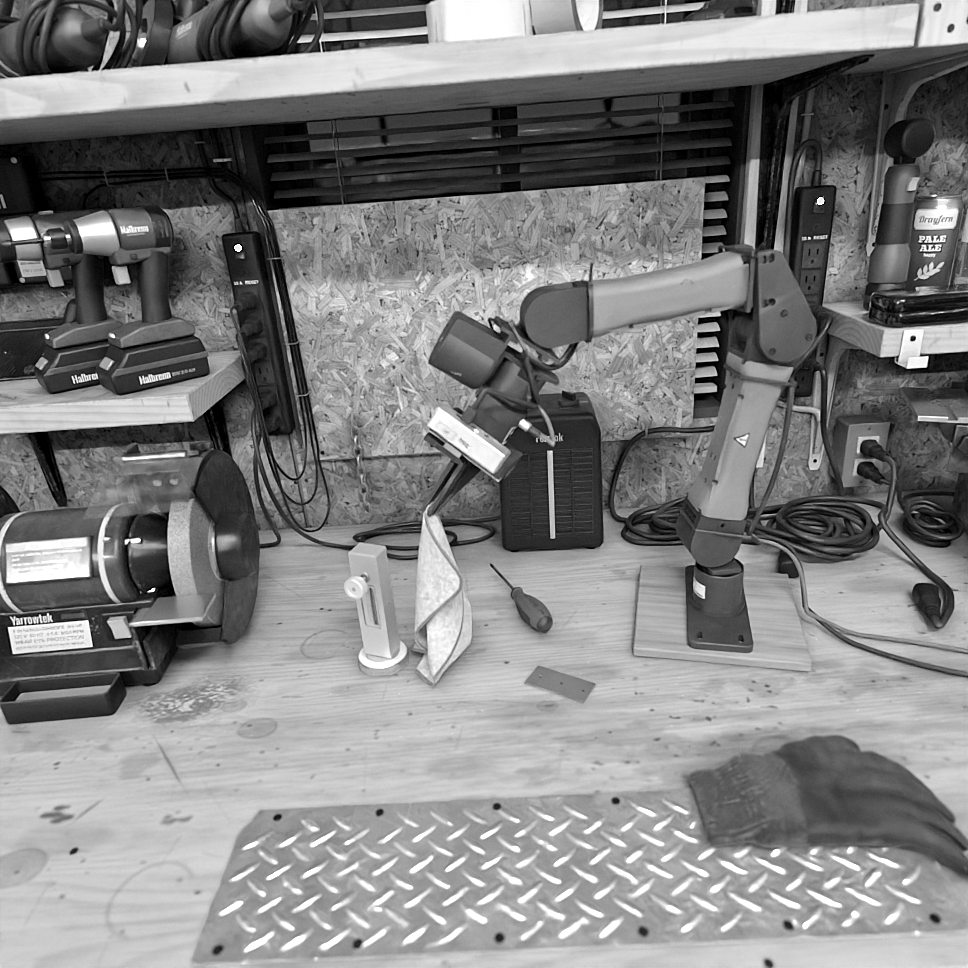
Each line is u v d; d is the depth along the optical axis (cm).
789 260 107.7
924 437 120.6
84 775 75.9
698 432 113.8
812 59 75.3
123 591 86.2
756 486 124.4
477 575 108.3
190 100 73.6
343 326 112.2
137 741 80.1
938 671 81.4
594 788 69.5
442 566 81.6
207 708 84.4
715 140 105.0
